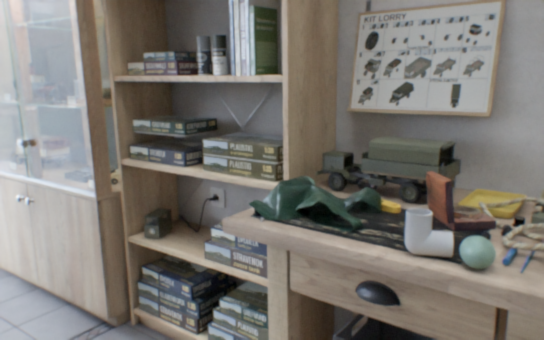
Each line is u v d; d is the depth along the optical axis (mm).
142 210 2096
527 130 1312
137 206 2072
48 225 2249
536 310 774
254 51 1478
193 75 1798
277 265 1178
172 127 1812
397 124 1535
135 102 2000
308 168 1537
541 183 1315
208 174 1672
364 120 1603
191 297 1895
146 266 2090
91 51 1861
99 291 2072
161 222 2015
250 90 1884
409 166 1269
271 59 1552
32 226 2352
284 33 1363
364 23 1524
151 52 1854
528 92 1294
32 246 2393
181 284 1923
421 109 1414
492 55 1297
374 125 1584
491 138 1371
